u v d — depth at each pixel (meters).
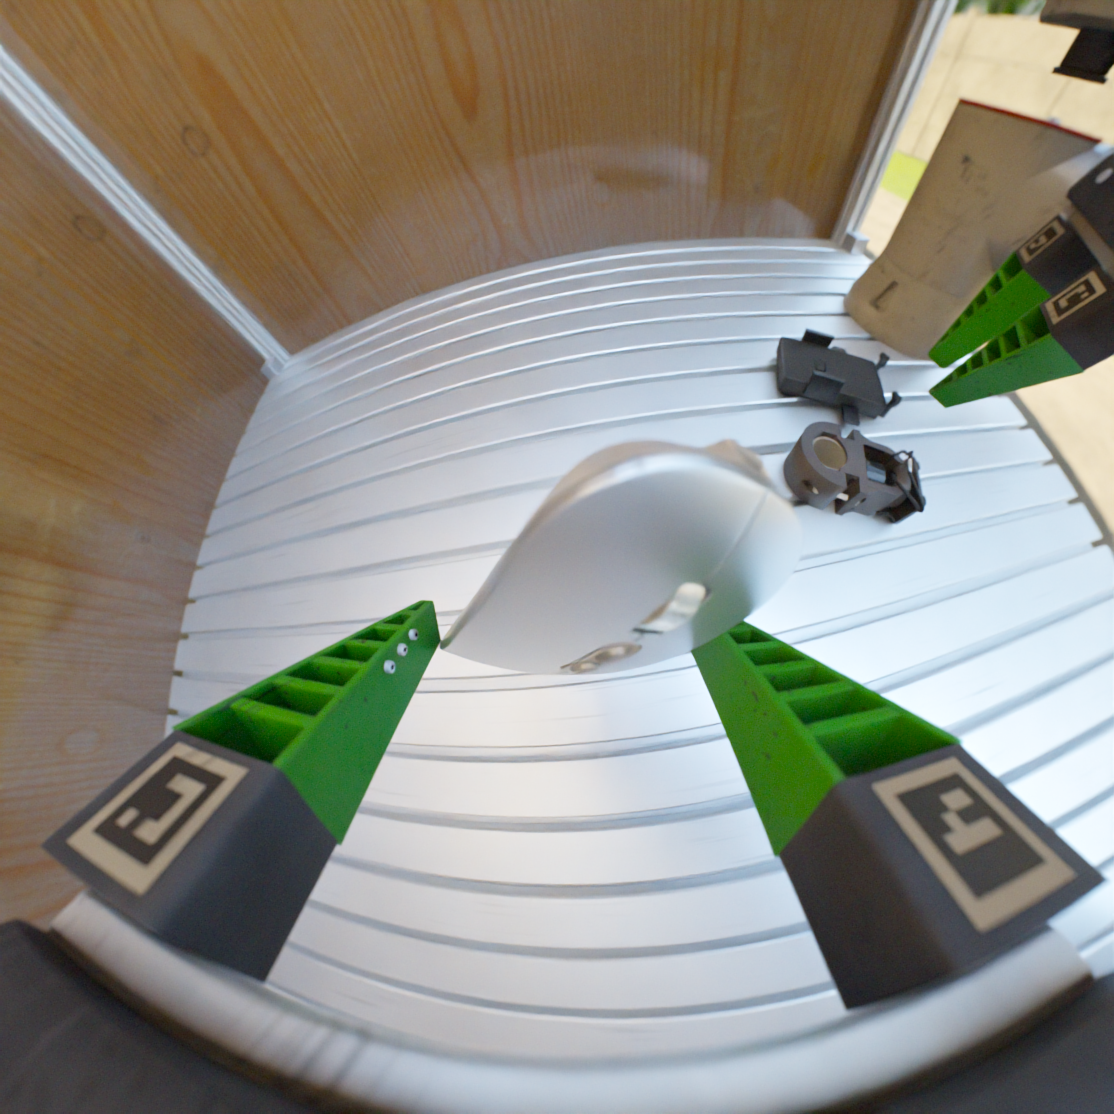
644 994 0.112
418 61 0.169
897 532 0.188
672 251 0.374
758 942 0.115
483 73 0.189
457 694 0.206
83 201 0.137
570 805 0.169
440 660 0.216
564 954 0.133
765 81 0.188
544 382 0.296
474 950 0.137
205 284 0.291
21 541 0.134
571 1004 0.115
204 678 0.261
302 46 0.132
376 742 0.058
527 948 0.139
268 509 0.313
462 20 0.145
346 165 0.244
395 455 0.296
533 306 0.355
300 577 0.267
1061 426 0.852
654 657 0.069
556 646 0.058
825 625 0.189
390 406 0.329
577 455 0.257
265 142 0.194
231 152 0.188
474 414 0.303
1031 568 0.158
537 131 0.250
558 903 0.145
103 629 0.195
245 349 0.394
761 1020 0.093
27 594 0.135
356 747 0.051
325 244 0.324
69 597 0.168
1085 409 0.842
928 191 0.143
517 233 0.370
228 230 0.260
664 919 0.131
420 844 0.169
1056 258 0.056
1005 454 0.185
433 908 0.150
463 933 0.141
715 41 0.162
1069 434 0.828
